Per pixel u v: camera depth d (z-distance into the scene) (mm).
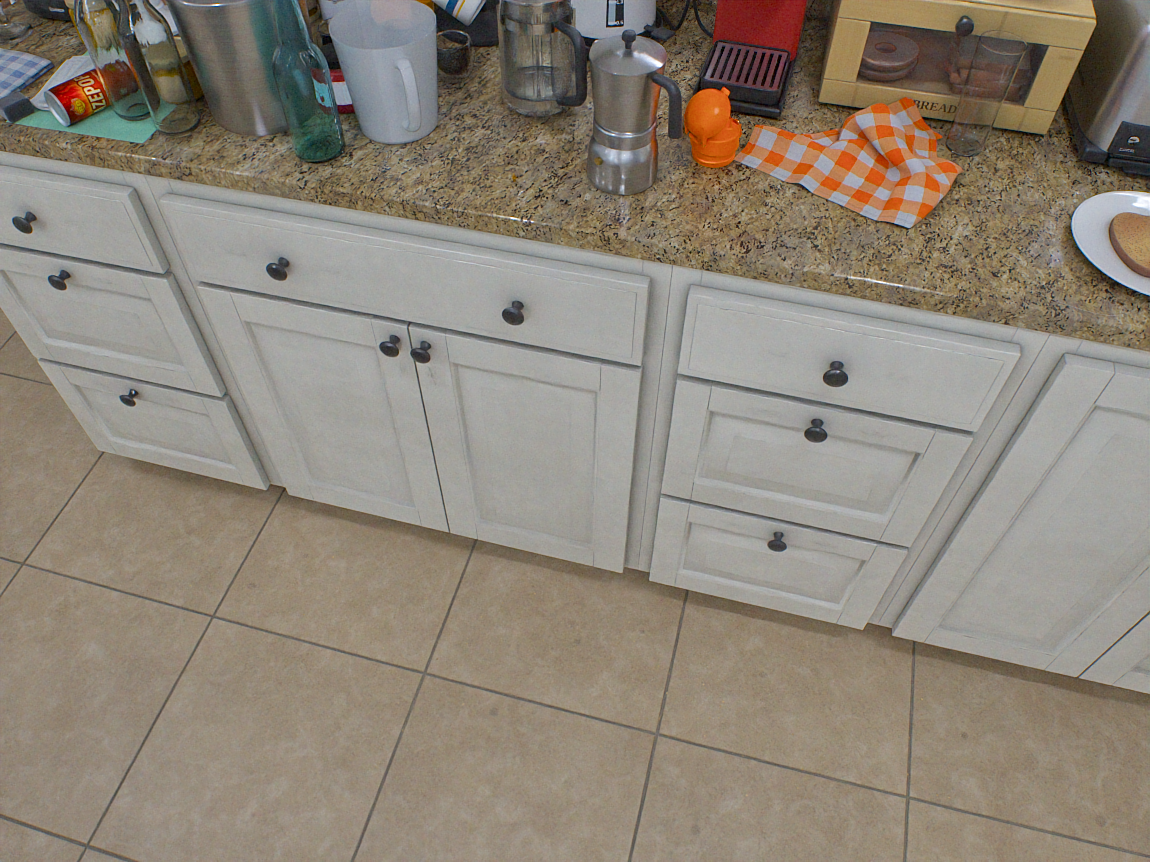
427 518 1753
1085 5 1125
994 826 1532
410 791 1574
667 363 1263
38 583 1830
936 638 1603
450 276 1212
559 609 1795
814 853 1508
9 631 1762
